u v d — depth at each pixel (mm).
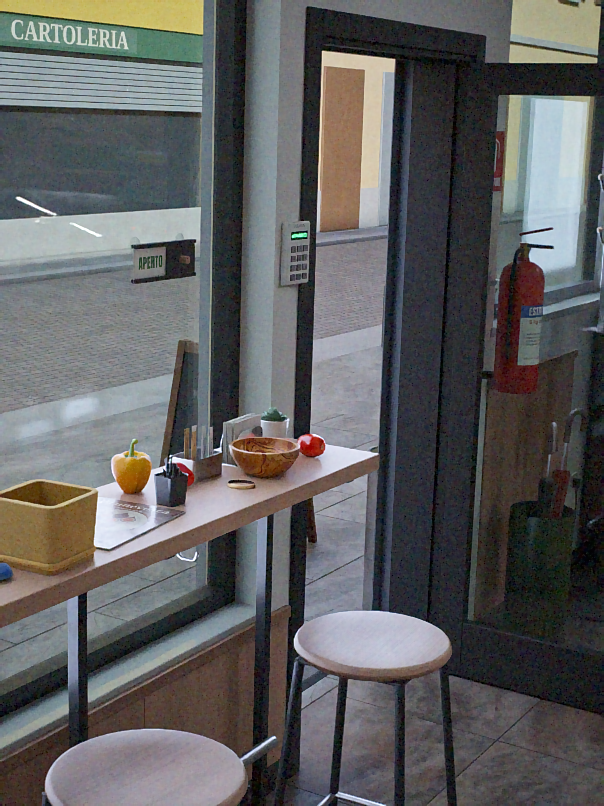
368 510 5018
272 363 3431
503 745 4035
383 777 3815
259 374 3455
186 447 2954
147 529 2567
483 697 4369
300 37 3333
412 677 2722
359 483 6905
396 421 4649
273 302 3395
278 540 3579
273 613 3584
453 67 4193
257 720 3488
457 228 4291
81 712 2829
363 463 3163
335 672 2721
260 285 3407
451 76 4202
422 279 4388
